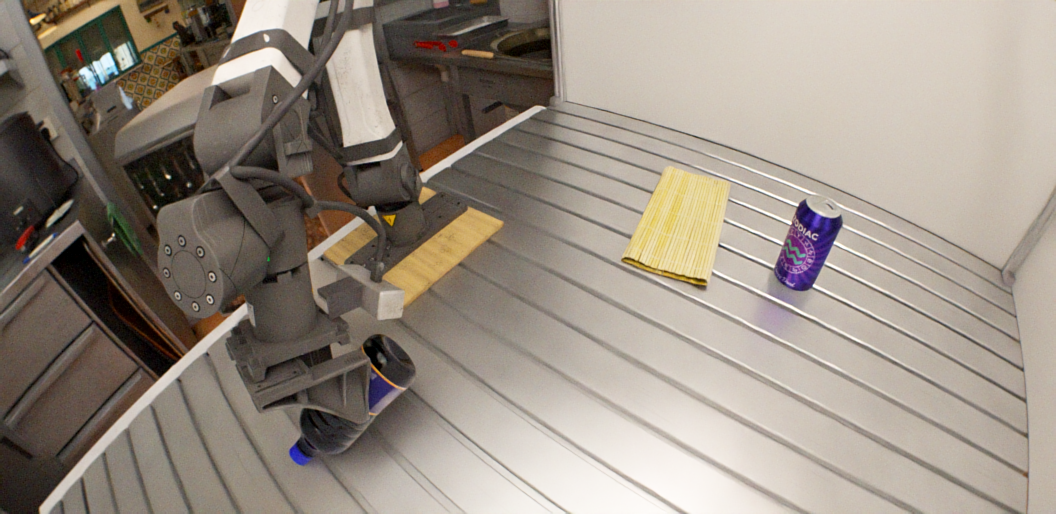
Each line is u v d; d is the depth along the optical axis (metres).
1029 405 0.327
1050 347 0.319
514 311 0.507
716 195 0.630
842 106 0.560
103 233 0.885
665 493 0.350
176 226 0.182
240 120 0.221
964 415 0.347
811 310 0.476
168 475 0.358
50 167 0.717
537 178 0.702
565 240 0.594
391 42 1.804
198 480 0.358
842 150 0.605
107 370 0.870
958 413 0.351
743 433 0.381
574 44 0.812
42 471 0.699
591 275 0.540
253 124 0.222
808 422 0.379
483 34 1.488
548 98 1.215
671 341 0.463
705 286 0.515
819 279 0.510
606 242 0.581
